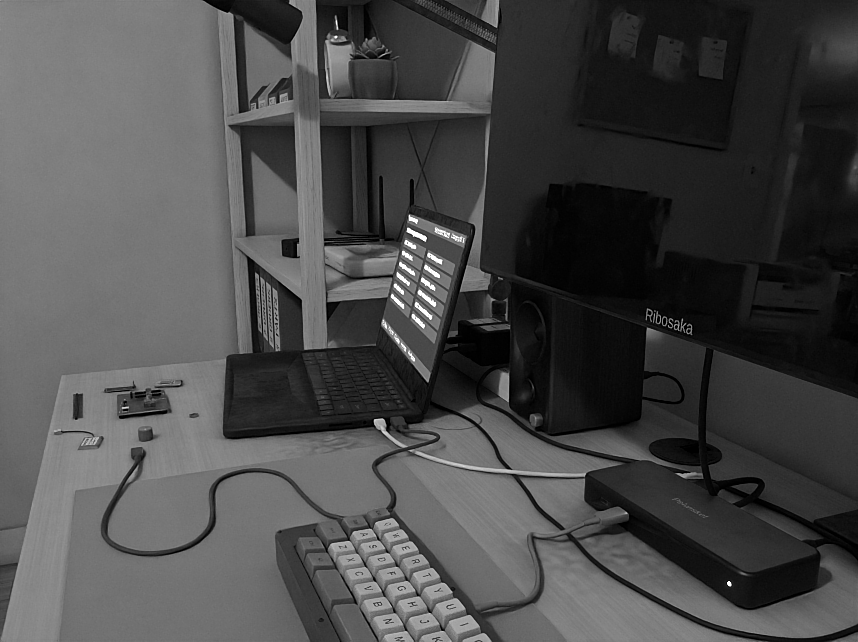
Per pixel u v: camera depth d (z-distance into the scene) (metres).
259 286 1.973
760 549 0.552
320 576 0.503
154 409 0.917
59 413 0.924
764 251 0.398
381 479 0.723
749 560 0.538
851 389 0.353
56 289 1.923
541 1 0.599
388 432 0.859
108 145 1.898
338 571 0.523
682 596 0.545
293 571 0.523
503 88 0.660
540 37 0.602
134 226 1.958
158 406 0.927
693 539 0.567
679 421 0.890
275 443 0.828
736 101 0.414
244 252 1.850
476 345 0.992
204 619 0.515
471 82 1.482
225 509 0.671
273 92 1.702
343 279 1.367
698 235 0.443
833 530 0.624
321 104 1.197
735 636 0.500
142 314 2.010
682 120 0.453
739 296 0.415
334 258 1.452
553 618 0.520
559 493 0.707
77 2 1.810
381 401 0.925
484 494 0.705
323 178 2.109
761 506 0.680
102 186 1.912
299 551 0.546
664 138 0.469
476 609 0.506
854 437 0.755
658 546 0.598
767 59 0.394
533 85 0.613
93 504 0.682
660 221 0.473
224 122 1.964
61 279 1.922
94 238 1.930
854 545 0.606
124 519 0.654
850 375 0.353
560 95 0.576
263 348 2.002
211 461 0.781
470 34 1.126
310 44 1.167
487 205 0.693
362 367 1.067
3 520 1.991
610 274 0.522
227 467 0.767
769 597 0.530
